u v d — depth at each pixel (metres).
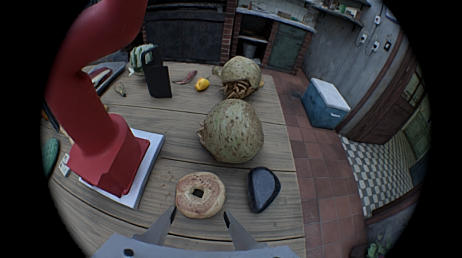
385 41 0.758
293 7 1.872
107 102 0.363
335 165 1.268
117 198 0.200
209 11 1.649
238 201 0.261
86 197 0.187
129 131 0.225
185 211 0.209
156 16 1.466
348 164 1.300
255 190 0.249
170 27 1.640
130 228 0.186
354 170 1.259
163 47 1.874
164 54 1.968
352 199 1.037
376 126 1.300
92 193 0.199
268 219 0.245
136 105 0.374
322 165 1.247
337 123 1.504
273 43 1.978
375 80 0.994
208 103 0.423
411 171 1.319
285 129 0.405
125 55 1.626
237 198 0.264
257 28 2.245
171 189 0.253
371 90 1.060
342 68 1.515
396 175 1.291
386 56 0.802
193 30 1.705
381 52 0.856
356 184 1.147
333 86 1.600
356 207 0.983
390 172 1.312
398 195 1.068
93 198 0.193
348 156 1.374
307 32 1.766
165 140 0.319
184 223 0.218
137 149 0.250
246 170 0.306
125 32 0.111
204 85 0.441
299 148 1.338
